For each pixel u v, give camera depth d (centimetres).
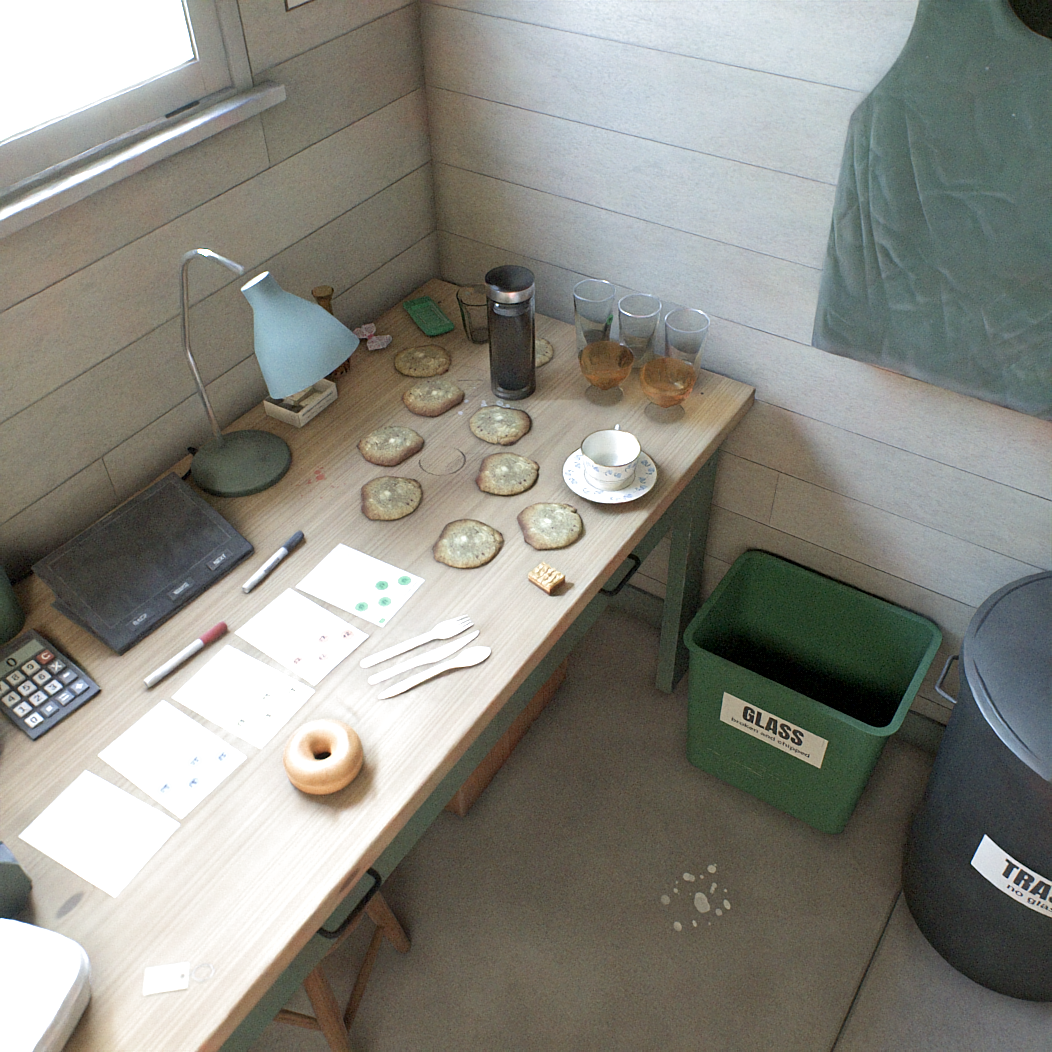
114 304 149.2
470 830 204.9
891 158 141.2
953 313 149.2
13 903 112.1
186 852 118.5
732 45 152.9
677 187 171.9
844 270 154.7
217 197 157.7
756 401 188.8
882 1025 177.0
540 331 194.4
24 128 129.6
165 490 152.4
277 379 141.9
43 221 135.0
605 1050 174.9
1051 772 139.8
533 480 163.0
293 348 139.6
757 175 162.8
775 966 184.6
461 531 154.0
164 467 169.3
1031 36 123.7
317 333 140.5
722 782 211.8
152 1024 104.9
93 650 140.4
